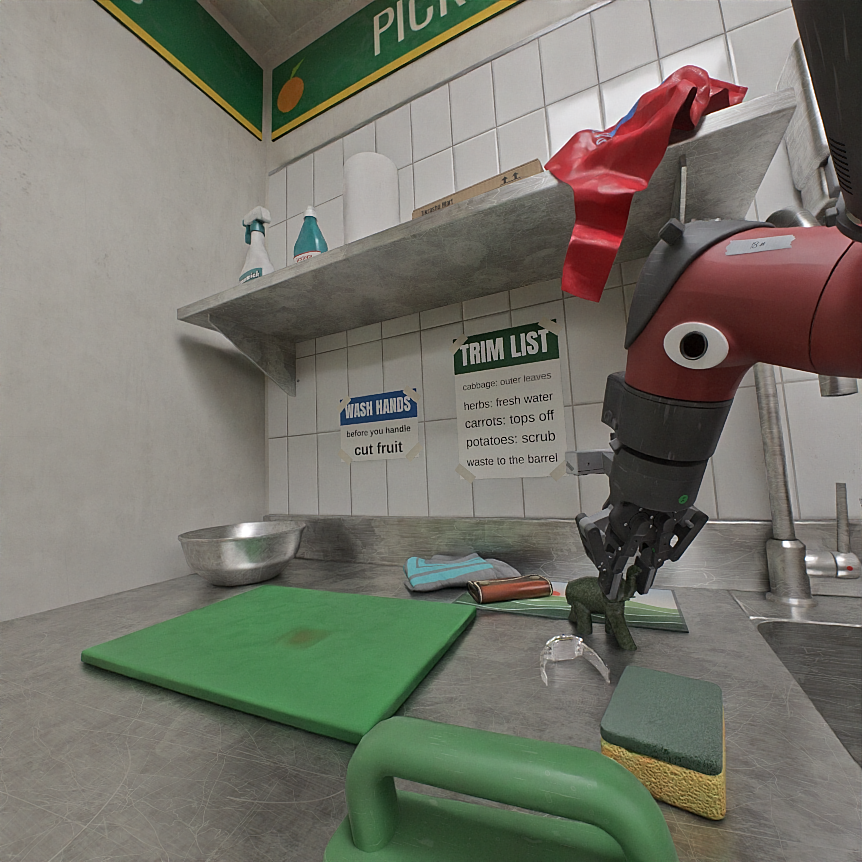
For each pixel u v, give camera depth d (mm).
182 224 889
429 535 785
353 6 1018
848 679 421
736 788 223
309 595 597
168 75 881
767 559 523
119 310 759
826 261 202
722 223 262
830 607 475
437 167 858
